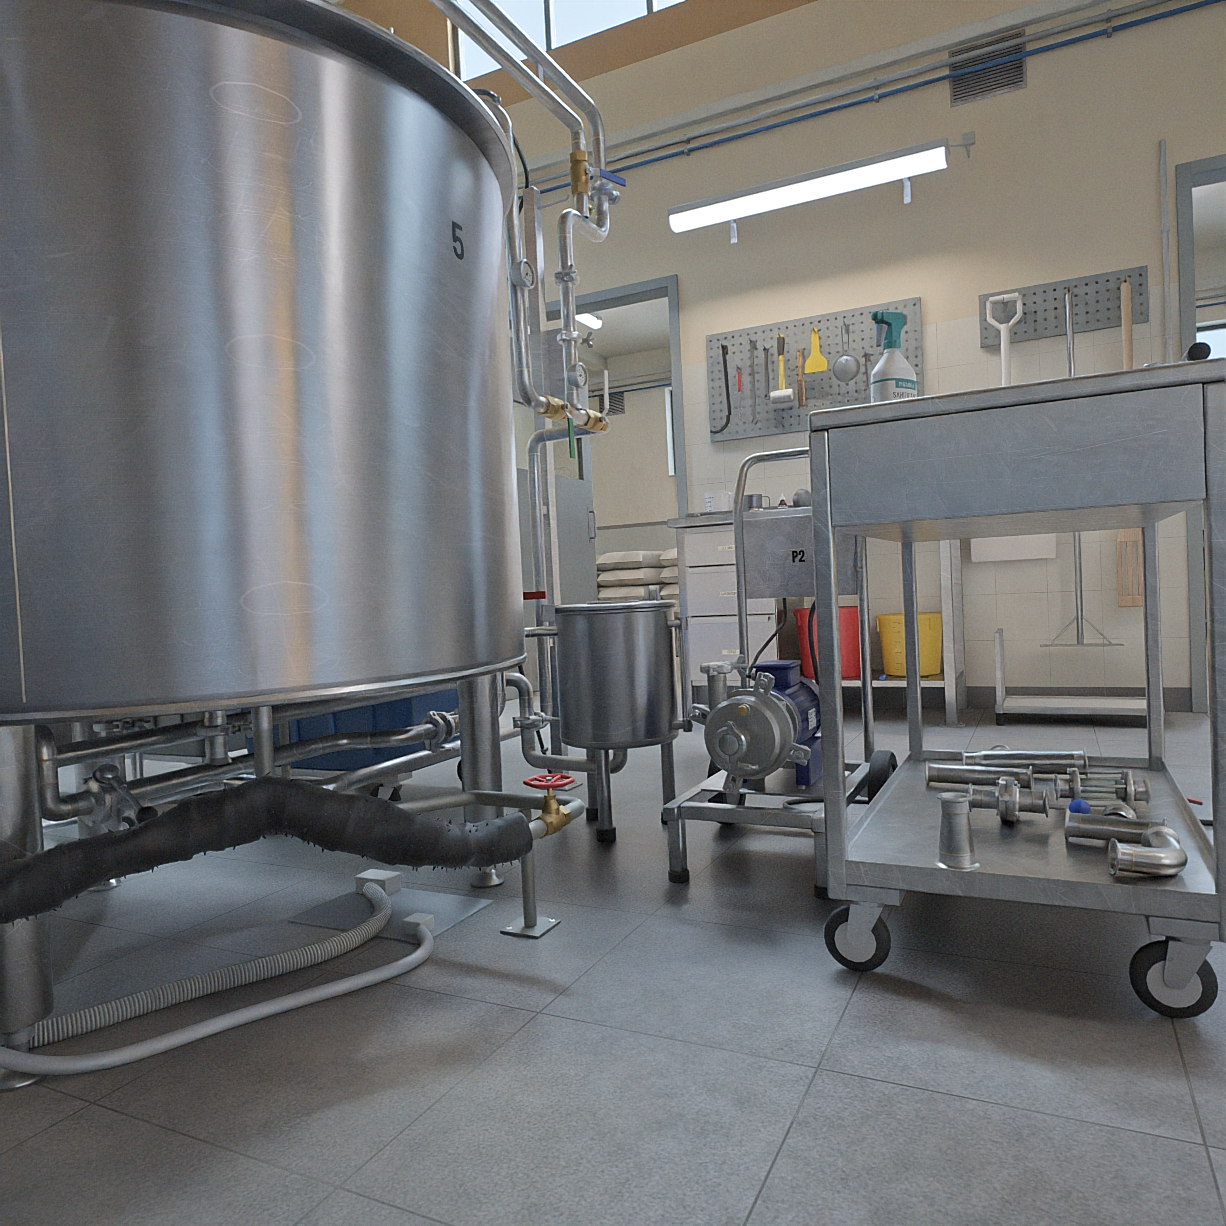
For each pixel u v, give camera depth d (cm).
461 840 126.8
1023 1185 86.5
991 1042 113.0
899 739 324.5
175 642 109.5
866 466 127.4
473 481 140.8
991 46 368.9
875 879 129.6
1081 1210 82.7
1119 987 126.0
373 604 123.1
